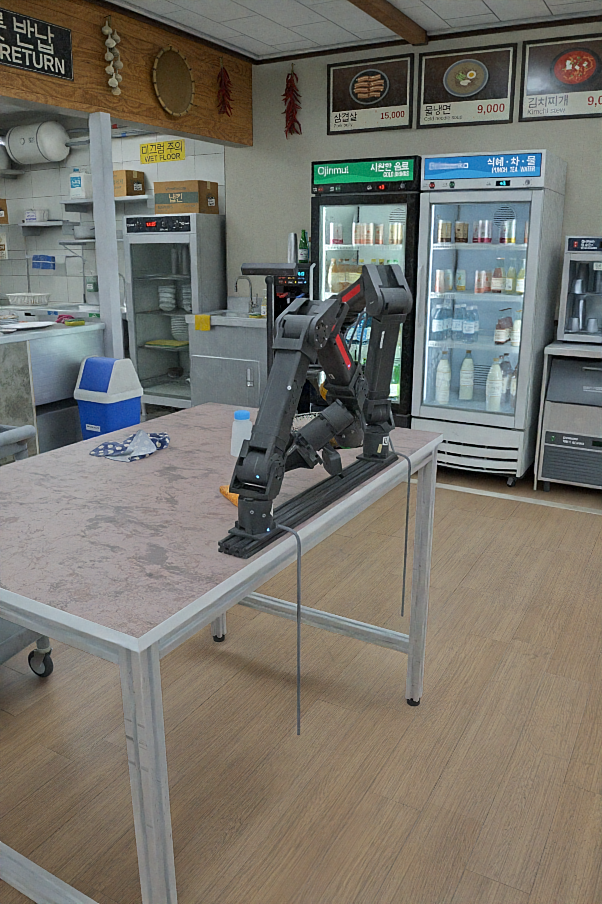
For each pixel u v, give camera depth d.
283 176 5.081
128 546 1.228
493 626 2.642
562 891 1.518
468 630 2.616
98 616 0.993
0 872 1.343
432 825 1.714
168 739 2.030
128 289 5.635
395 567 3.139
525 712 2.143
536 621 2.675
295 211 5.100
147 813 1.040
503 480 4.307
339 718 2.125
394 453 1.647
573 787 1.830
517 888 1.530
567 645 2.507
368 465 1.616
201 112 4.590
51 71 3.506
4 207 6.763
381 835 1.686
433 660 2.426
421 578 2.058
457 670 2.366
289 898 1.514
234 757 1.957
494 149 4.323
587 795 1.800
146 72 4.102
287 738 2.036
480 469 4.176
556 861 1.599
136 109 4.079
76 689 2.258
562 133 4.109
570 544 3.372
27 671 2.351
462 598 2.858
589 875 1.557
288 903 1.501
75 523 1.329
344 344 1.400
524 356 3.865
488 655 2.452
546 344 4.228
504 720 2.107
